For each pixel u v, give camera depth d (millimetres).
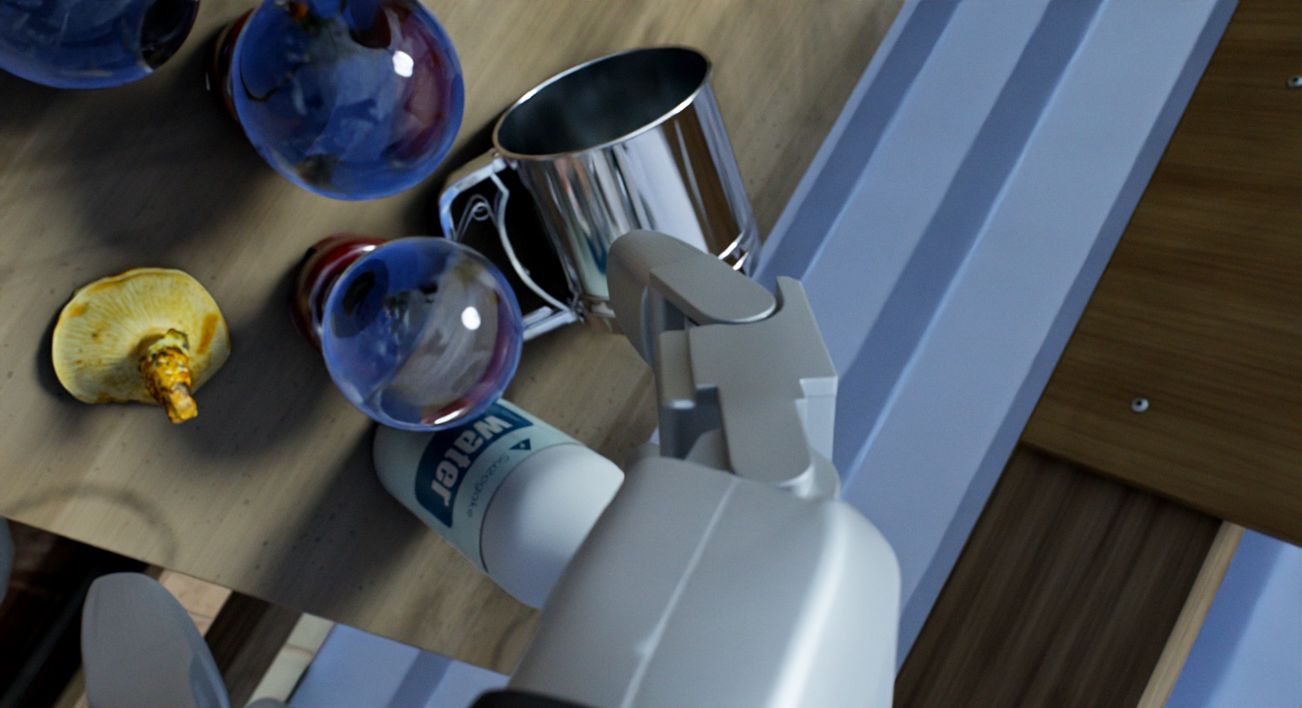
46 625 1067
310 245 410
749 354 146
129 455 382
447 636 521
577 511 365
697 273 172
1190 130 534
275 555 438
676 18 514
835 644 99
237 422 409
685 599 99
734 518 109
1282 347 452
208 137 371
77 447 368
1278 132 504
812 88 604
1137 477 462
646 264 182
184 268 378
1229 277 482
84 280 355
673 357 153
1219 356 467
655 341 159
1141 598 448
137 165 357
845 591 103
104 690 128
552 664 96
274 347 412
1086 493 486
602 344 541
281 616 861
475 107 447
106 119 346
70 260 350
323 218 411
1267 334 459
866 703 103
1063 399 503
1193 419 460
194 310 372
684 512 110
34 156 334
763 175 595
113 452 378
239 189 384
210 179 376
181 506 402
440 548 502
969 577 500
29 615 1165
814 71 601
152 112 355
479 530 380
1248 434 442
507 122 450
